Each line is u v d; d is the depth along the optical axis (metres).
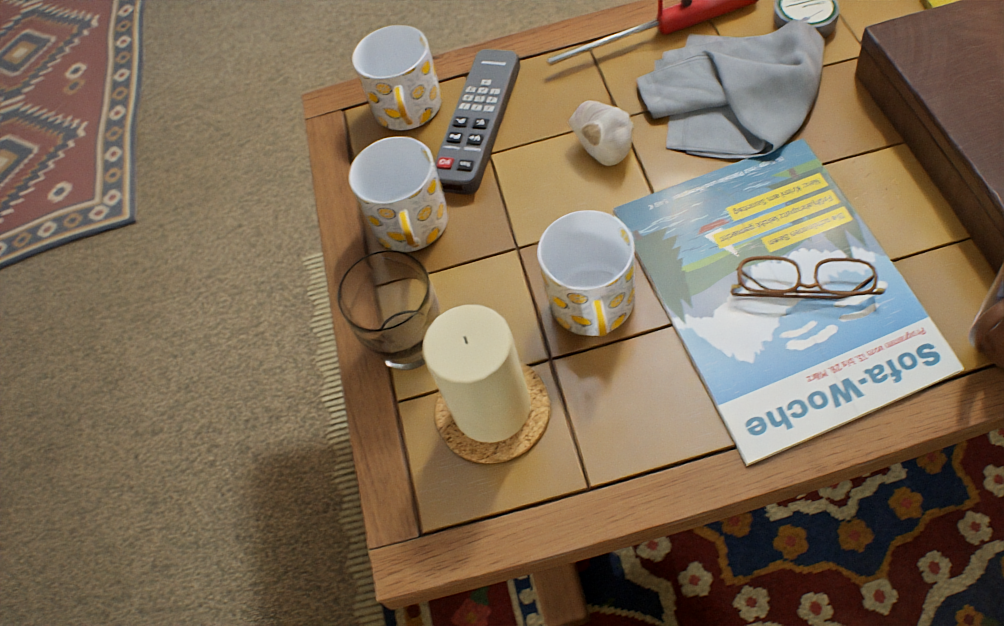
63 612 1.277
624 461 0.730
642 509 0.706
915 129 0.822
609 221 0.764
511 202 0.889
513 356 0.674
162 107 1.841
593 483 0.724
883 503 1.175
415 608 1.204
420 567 0.708
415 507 0.743
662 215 0.845
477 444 0.752
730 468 0.712
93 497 1.376
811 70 0.871
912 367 0.724
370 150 0.847
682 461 0.725
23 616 1.282
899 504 1.170
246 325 1.506
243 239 1.608
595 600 1.173
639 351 0.781
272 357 1.464
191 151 1.753
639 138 0.907
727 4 0.967
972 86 0.791
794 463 0.705
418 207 0.822
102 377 1.497
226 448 1.388
